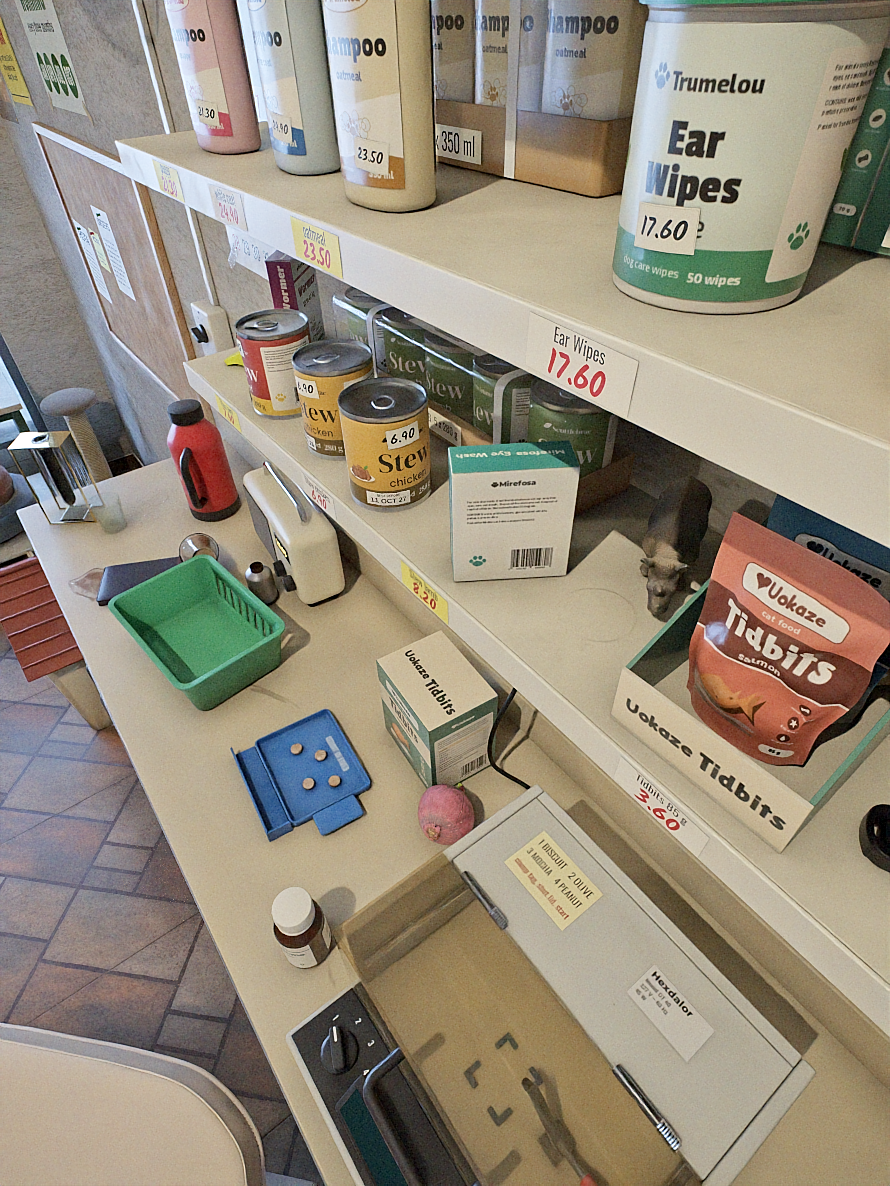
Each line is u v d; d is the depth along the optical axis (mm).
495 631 455
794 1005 685
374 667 1042
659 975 525
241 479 1456
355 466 542
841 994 630
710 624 358
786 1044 489
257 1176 892
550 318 279
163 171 575
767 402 217
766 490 493
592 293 294
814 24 208
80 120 1522
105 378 2907
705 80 225
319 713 966
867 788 360
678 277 266
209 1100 905
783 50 212
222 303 1278
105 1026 1478
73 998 1521
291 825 850
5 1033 975
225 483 1306
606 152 402
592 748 405
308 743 938
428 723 776
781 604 313
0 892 1708
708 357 242
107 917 1653
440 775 843
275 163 538
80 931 1630
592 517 547
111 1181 861
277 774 902
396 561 529
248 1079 1398
